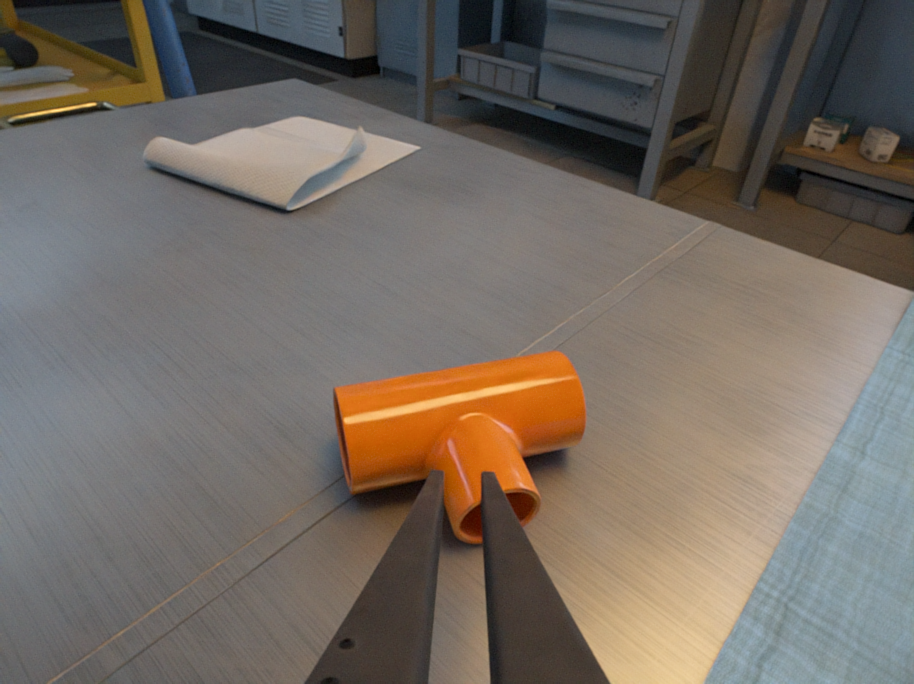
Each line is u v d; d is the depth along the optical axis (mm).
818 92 2168
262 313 326
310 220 419
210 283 348
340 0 2924
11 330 303
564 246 408
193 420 259
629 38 1856
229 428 257
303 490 233
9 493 224
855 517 234
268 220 416
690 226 444
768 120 1906
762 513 235
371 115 621
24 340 297
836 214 2046
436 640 189
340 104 646
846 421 279
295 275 360
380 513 226
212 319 319
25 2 4265
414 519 138
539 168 524
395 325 324
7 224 392
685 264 396
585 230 430
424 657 92
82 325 309
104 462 238
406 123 605
